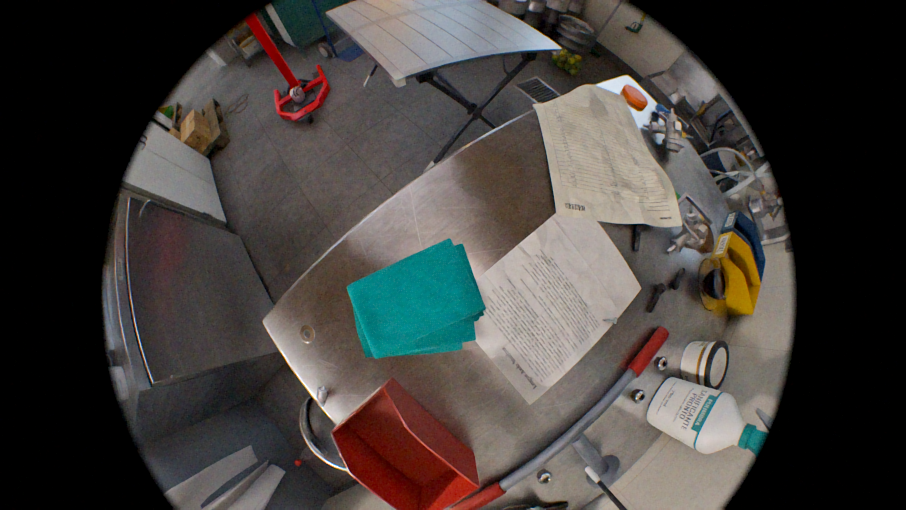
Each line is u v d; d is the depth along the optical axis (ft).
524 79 4.055
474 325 0.964
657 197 0.922
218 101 4.083
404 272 0.928
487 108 4.003
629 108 1.022
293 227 3.892
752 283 0.820
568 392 0.958
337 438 0.803
